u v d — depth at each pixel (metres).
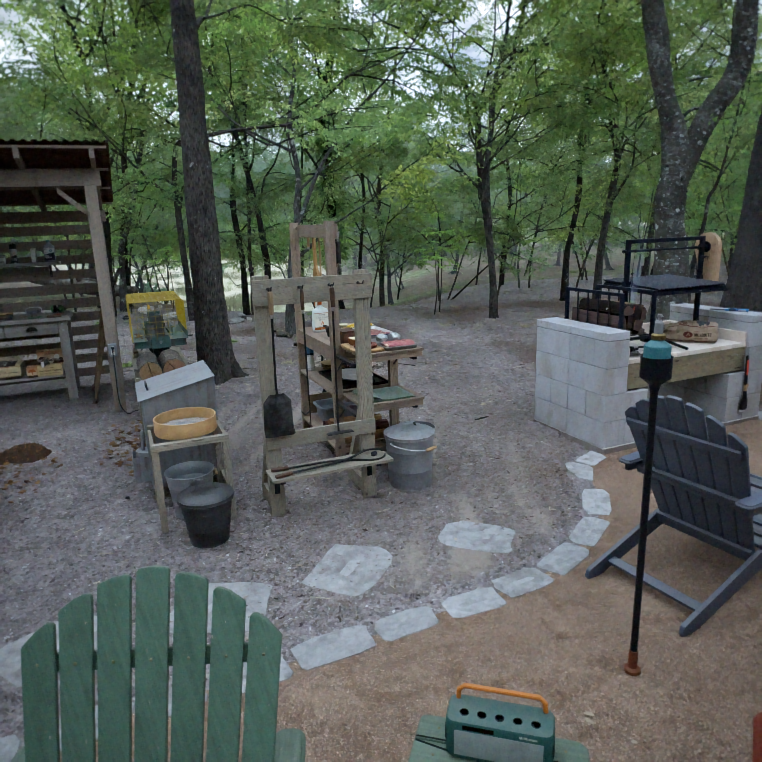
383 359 3.925
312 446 4.768
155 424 3.479
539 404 5.021
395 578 2.959
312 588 2.899
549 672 2.307
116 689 1.340
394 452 3.865
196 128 6.428
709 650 2.391
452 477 4.104
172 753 1.320
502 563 3.056
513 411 5.466
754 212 7.545
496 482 4.002
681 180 8.410
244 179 12.140
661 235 8.629
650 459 2.082
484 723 1.370
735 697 2.152
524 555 3.122
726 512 2.656
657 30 8.010
